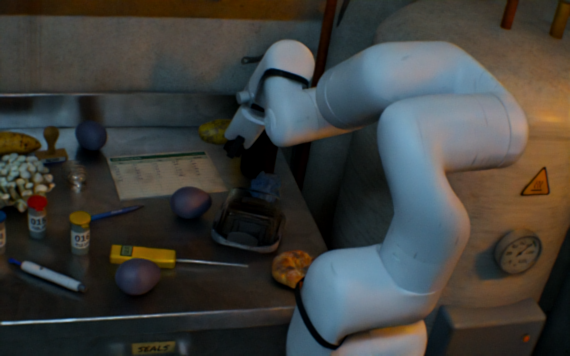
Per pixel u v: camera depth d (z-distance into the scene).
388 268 0.920
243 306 1.351
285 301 1.377
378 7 1.776
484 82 0.921
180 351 1.385
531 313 1.636
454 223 0.849
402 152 0.825
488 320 1.600
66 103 1.696
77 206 1.506
